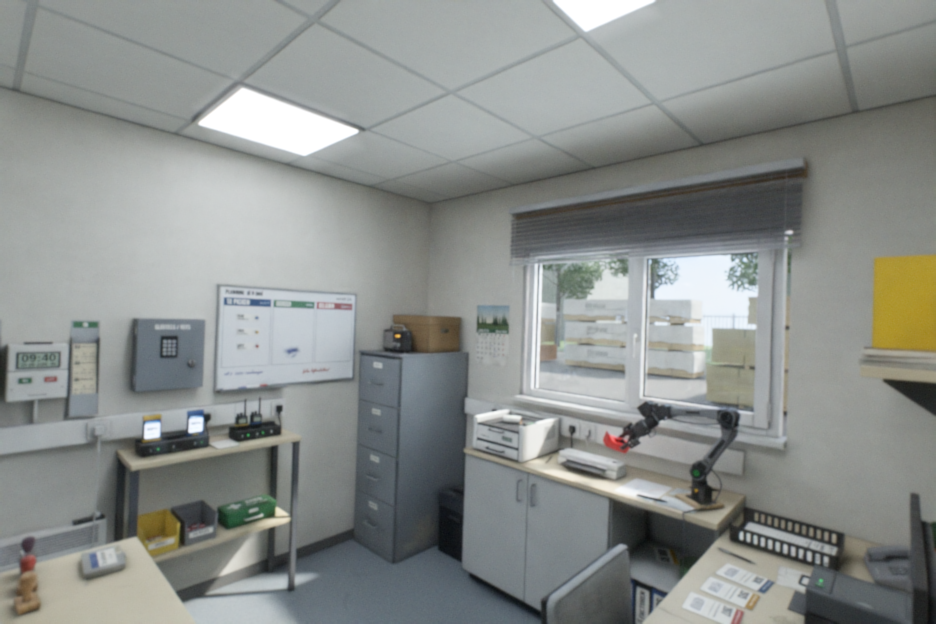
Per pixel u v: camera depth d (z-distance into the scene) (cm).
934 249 177.6
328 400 312.5
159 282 240.4
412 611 249.4
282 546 291.1
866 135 192.2
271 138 243.1
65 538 208.8
